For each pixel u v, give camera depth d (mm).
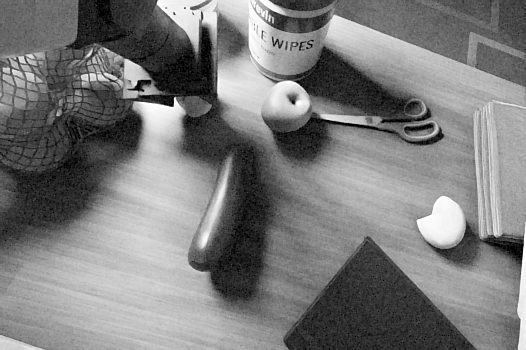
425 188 523
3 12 162
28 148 352
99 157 428
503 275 494
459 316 455
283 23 413
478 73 655
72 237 386
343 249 454
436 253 484
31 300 355
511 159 518
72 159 420
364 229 473
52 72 375
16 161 353
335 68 577
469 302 466
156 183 432
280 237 441
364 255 440
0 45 167
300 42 448
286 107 449
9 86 317
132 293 378
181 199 431
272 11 401
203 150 464
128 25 240
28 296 355
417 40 1815
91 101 394
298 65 499
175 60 359
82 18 204
